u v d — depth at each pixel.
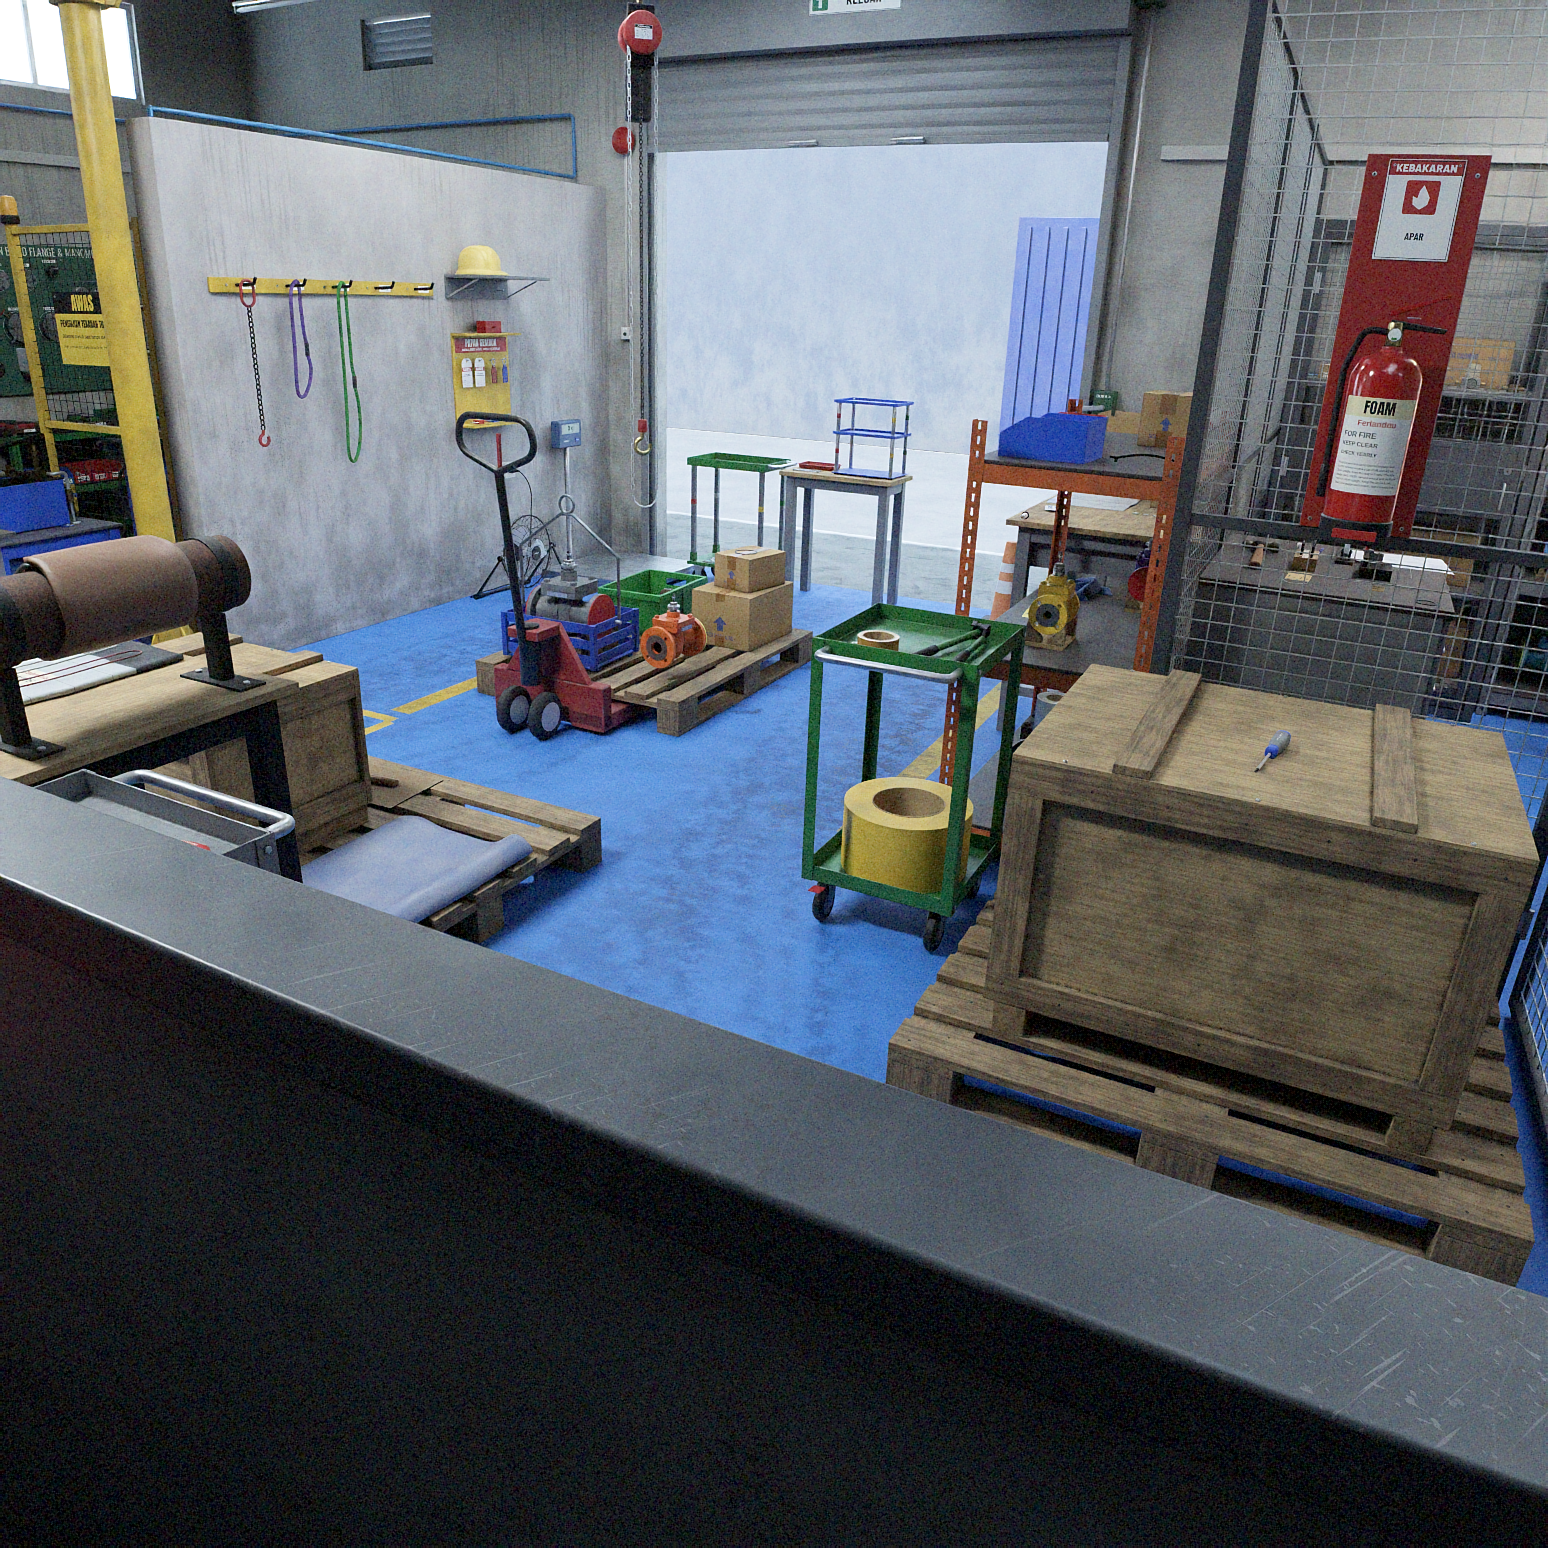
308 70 7.256
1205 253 5.279
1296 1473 0.159
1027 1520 0.198
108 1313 0.365
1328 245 4.452
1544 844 2.598
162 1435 0.381
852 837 3.003
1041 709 2.884
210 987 0.249
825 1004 2.712
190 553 2.014
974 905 3.189
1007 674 3.160
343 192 4.949
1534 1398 0.155
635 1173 0.203
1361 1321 0.168
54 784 1.716
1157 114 5.174
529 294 6.185
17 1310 0.408
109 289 4.140
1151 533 4.026
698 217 13.805
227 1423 0.349
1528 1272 1.973
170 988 0.258
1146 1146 2.144
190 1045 0.278
